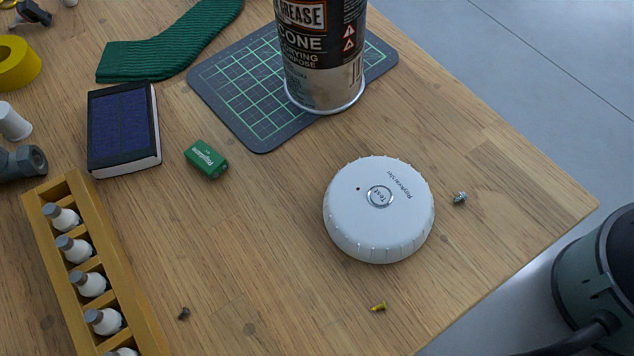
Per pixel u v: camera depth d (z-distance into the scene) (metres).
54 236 0.409
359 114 0.505
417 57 0.548
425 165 0.466
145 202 0.455
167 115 0.514
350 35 0.413
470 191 0.448
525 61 1.689
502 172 0.458
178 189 0.462
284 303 0.396
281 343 0.379
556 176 0.453
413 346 0.373
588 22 1.787
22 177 0.464
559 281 1.133
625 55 1.686
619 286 0.914
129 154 0.461
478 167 0.462
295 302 0.396
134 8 0.616
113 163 0.455
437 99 0.512
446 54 1.724
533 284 1.247
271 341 0.380
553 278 1.155
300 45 0.417
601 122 1.528
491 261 0.409
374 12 0.594
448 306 0.390
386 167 0.427
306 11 0.378
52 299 0.406
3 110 0.475
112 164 0.455
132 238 0.435
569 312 1.099
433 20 1.827
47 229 0.410
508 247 0.416
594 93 1.596
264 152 0.479
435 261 0.411
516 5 1.856
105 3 0.624
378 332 0.380
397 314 0.388
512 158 0.467
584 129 1.516
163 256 0.424
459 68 1.683
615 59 1.678
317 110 0.499
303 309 0.393
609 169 1.431
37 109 0.526
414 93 0.518
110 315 0.358
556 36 1.753
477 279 0.401
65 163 0.484
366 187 0.415
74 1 0.618
